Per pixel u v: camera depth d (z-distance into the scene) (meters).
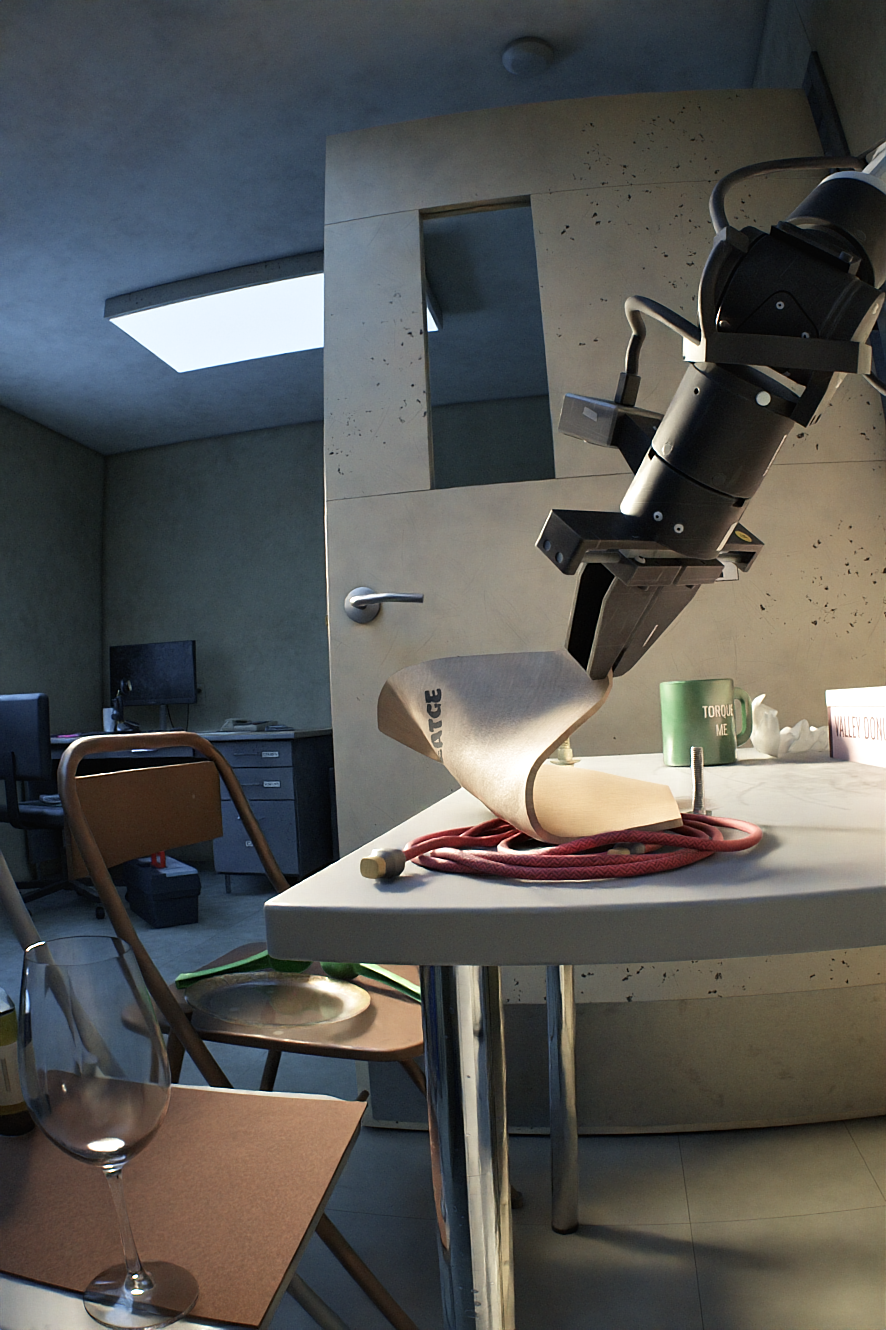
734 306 0.326
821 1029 1.231
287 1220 0.454
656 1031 1.283
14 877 3.559
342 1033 0.807
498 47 1.678
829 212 0.323
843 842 0.368
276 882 1.183
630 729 1.327
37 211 2.149
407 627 1.405
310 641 4.277
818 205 0.329
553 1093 1.026
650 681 1.326
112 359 3.312
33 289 2.615
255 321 2.950
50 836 3.799
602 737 1.335
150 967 0.812
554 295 1.397
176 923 2.902
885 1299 0.738
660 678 1.324
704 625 1.316
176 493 4.483
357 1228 1.037
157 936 2.744
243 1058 1.694
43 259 2.430
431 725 0.510
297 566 4.317
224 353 3.207
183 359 3.220
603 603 0.404
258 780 3.425
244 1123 0.593
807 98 1.371
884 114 1.057
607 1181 1.140
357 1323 0.813
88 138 1.855
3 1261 0.371
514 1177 1.176
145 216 2.286
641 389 1.358
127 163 2.000
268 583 4.341
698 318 0.346
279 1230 0.442
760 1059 1.246
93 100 1.705
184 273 2.677
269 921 0.318
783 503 1.304
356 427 1.446
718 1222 0.985
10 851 3.555
